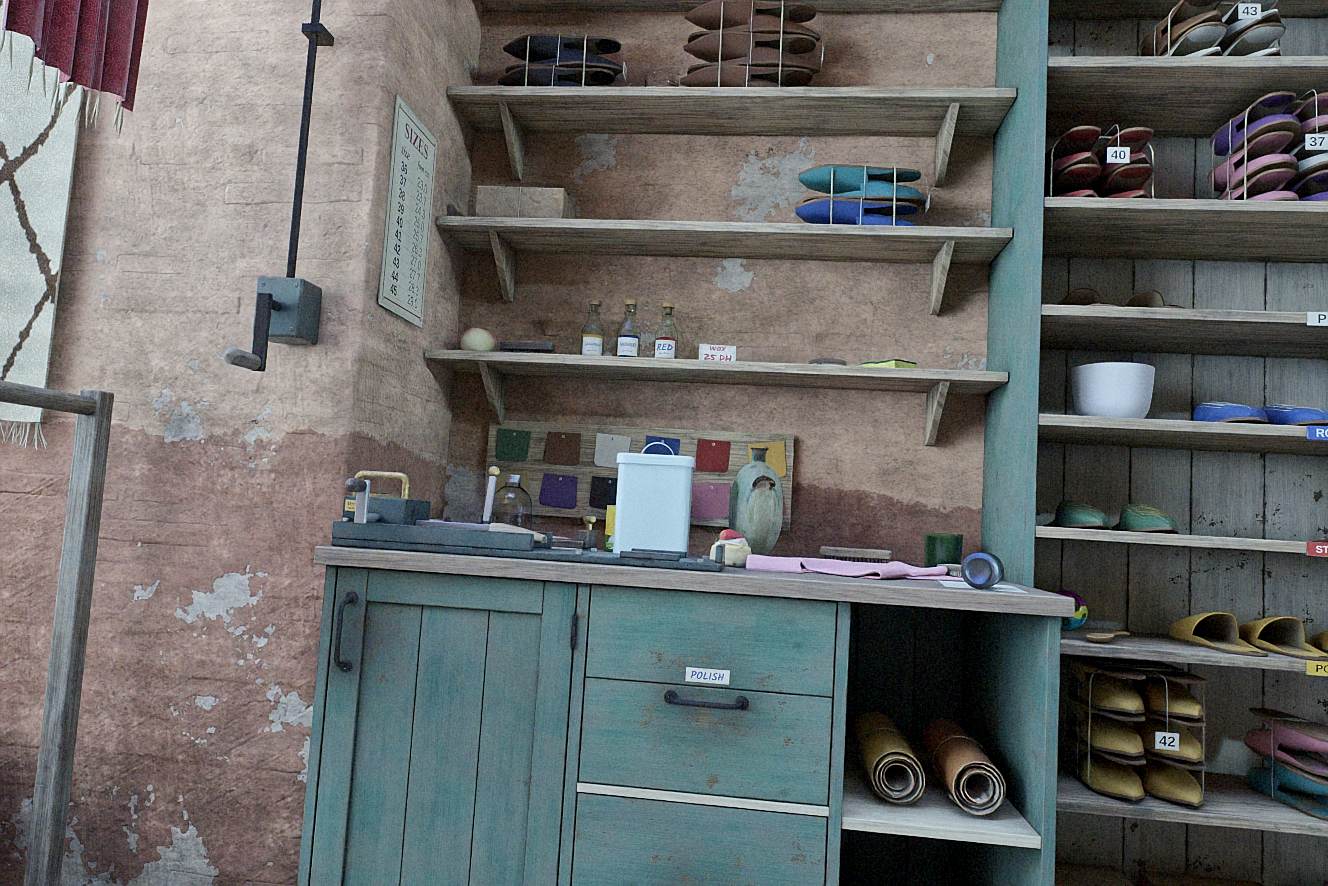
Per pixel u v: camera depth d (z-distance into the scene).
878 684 1.948
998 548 1.829
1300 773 1.622
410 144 1.826
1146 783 1.688
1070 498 1.958
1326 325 1.629
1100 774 1.677
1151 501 1.939
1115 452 1.956
